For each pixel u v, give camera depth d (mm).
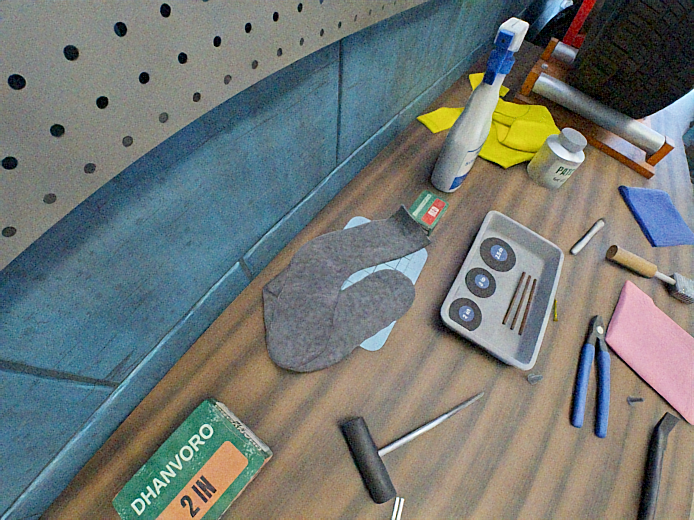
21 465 197
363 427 296
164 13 132
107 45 105
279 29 177
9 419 171
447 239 444
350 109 364
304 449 301
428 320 380
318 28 205
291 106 269
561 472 287
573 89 573
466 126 383
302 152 332
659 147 516
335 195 486
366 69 337
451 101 640
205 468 251
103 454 281
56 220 128
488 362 354
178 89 148
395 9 269
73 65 99
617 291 409
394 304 379
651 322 374
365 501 277
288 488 281
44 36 85
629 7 343
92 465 274
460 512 271
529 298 390
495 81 335
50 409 203
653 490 259
